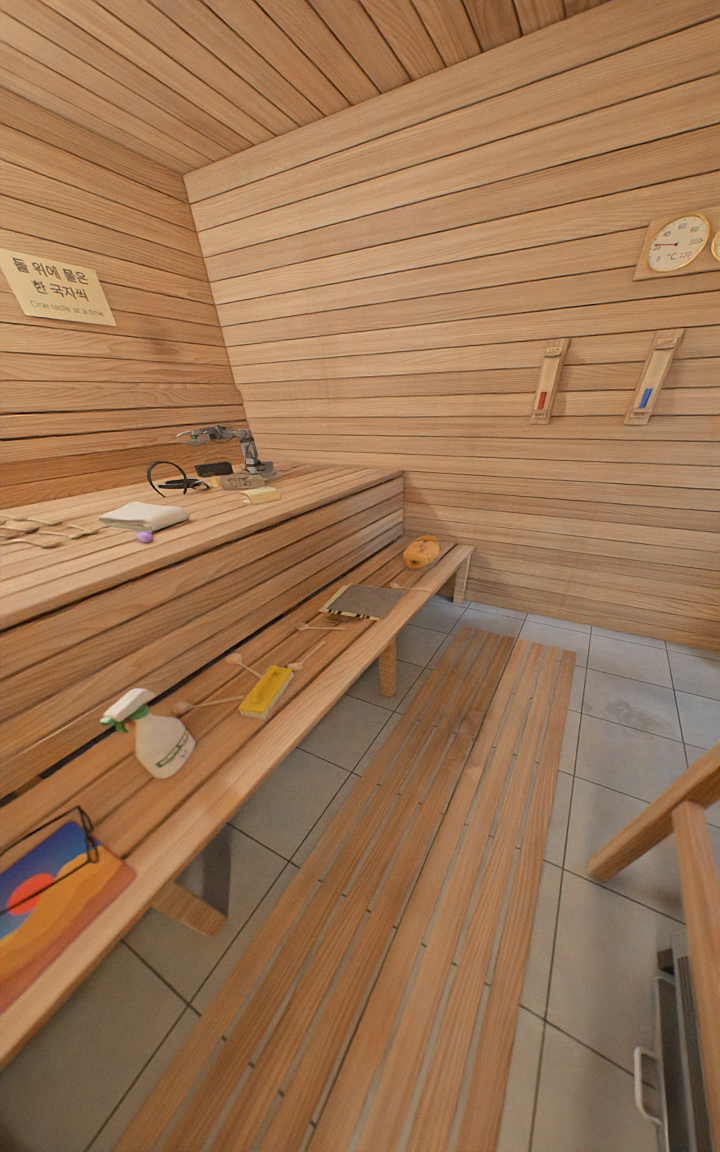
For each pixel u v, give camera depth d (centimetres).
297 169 130.2
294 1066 65.5
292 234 142.8
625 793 108.3
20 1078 65.1
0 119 105.8
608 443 137.3
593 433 137.5
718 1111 35.7
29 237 117.2
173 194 146.7
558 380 131.8
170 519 104.5
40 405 129.0
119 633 81.7
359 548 165.6
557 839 97.6
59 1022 70.9
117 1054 67.3
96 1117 61.4
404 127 112.8
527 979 74.5
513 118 102.5
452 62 101.1
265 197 139.4
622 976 74.5
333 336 158.3
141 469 167.1
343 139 120.3
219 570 100.6
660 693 143.5
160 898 62.1
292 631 122.9
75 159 120.8
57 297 126.4
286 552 122.7
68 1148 58.9
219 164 139.7
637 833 71.3
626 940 79.3
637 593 165.7
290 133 125.3
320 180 129.2
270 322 166.8
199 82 105.1
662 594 161.0
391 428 171.0
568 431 140.7
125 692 87.2
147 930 83.0
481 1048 66.5
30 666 69.8
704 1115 51.3
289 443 201.8
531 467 154.1
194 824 67.4
